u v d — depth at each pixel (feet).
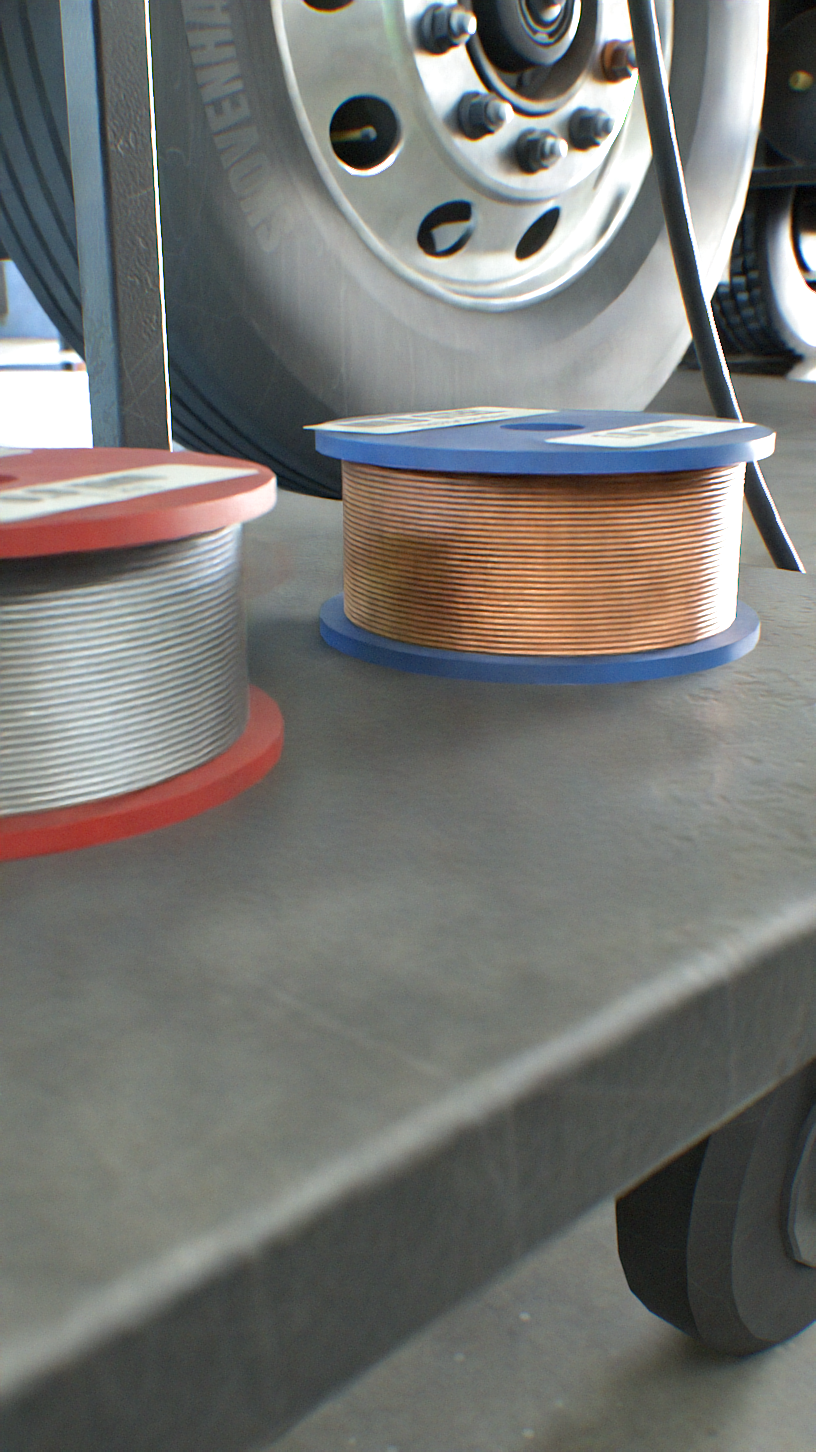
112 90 1.683
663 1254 0.927
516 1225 0.456
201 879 0.588
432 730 0.789
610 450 0.844
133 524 0.599
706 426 0.983
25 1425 0.326
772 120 7.161
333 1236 0.391
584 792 0.691
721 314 16.894
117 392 1.784
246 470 0.738
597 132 4.751
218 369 4.185
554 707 0.833
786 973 0.553
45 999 0.488
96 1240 0.363
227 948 0.526
